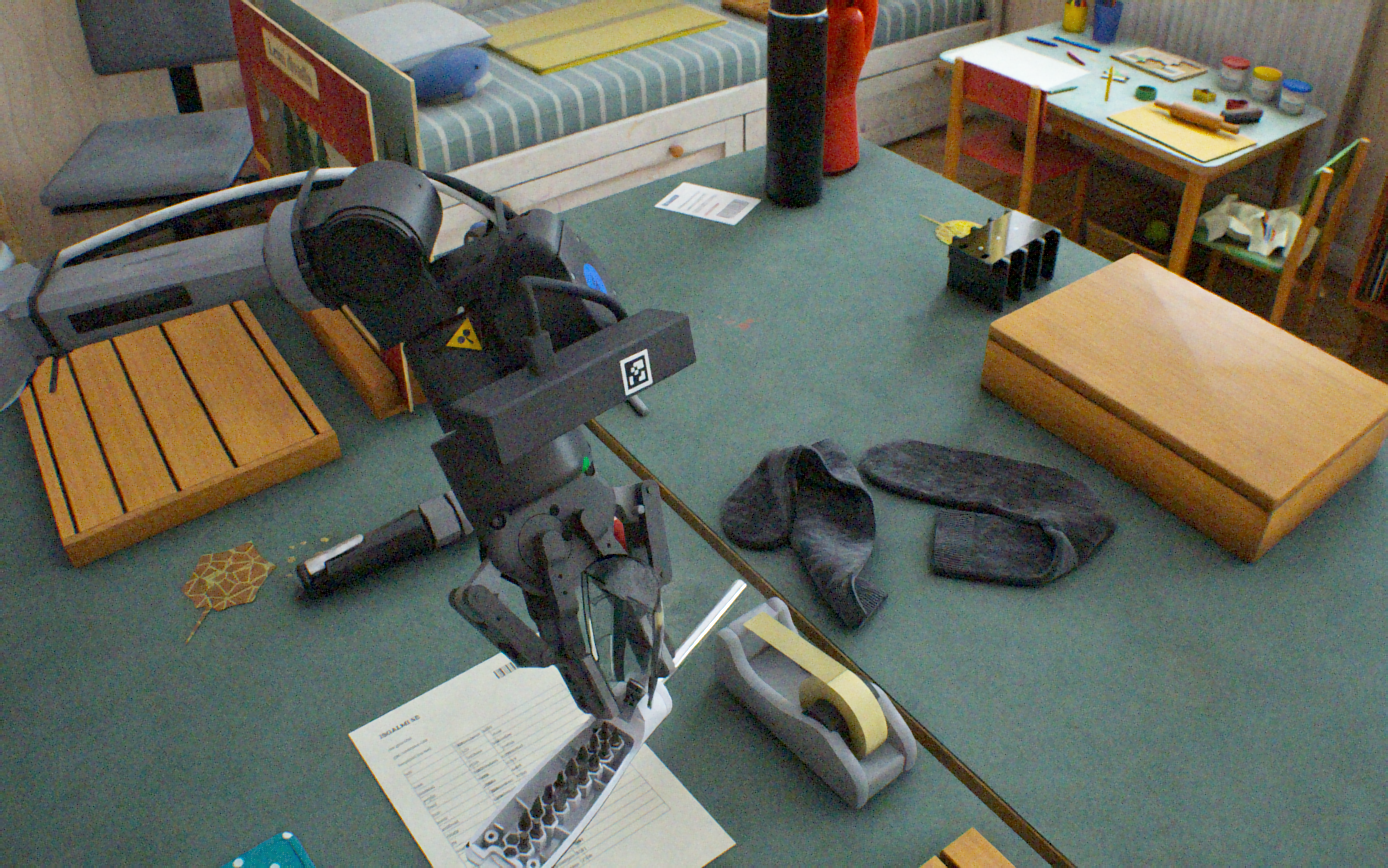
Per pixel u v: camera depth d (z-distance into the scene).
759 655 0.802
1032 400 1.033
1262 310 2.573
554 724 0.782
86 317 0.538
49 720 0.784
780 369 1.121
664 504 0.967
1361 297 2.304
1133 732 0.757
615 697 0.583
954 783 0.733
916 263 1.282
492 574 0.562
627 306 1.223
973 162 3.240
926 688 0.799
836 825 0.711
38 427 1.032
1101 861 0.678
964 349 1.141
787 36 1.262
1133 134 2.296
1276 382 0.959
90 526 0.916
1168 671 0.799
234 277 0.527
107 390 1.078
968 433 1.032
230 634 0.854
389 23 2.734
